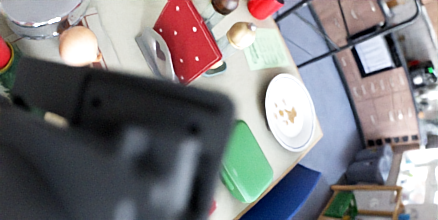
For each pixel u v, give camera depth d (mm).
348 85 2638
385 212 1612
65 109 61
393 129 2241
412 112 1960
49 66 62
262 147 581
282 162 617
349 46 1055
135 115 51
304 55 2178
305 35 2296
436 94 1805
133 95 53
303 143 660
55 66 62
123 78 51
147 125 50
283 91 667
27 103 64
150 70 440
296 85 694
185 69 427
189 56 395
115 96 53
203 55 363
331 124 2258
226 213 483
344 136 2421
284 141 610
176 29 382
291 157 644
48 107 62
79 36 291
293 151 654
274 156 602
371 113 2429
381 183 1960
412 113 1964
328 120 2229
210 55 350
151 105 50
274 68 671
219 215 472
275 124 611
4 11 222
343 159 2323
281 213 548
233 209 496
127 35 420
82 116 55
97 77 54
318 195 1915
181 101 51
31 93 63
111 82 54
